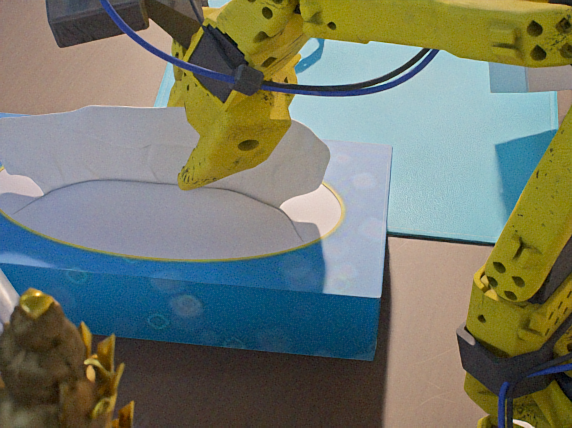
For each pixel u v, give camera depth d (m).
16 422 0.270
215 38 0.608
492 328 0.611
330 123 0.879
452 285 0.778
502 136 0.875
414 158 0.856
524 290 0.578
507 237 0.568
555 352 0.617
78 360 0.263
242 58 0.606
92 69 0.919
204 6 0.692
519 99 0.904
